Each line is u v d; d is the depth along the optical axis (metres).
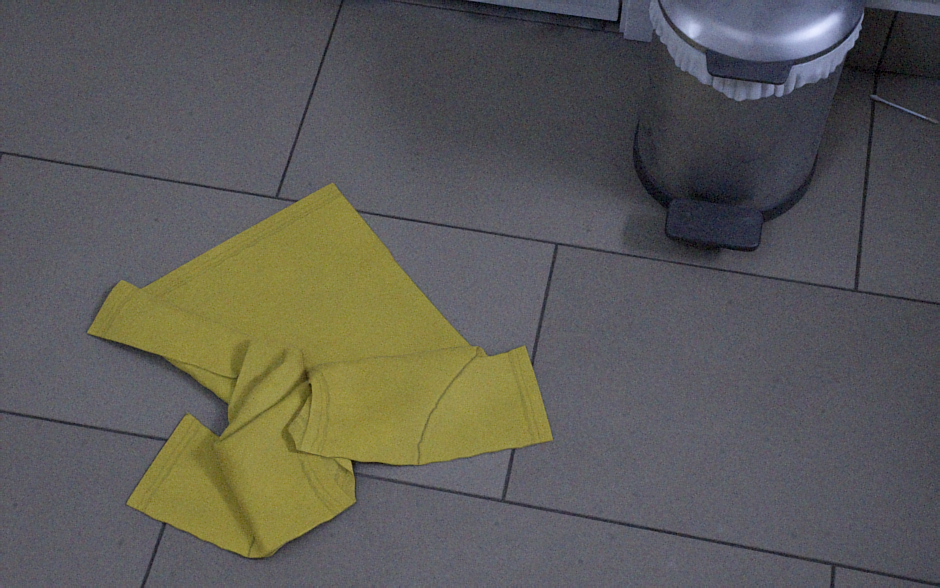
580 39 1.804
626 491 1.488
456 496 1.487
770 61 1.439
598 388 1.550
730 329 1.585
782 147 1.556
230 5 1.840
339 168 1.707
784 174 1.599
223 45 1.806
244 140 1.729
